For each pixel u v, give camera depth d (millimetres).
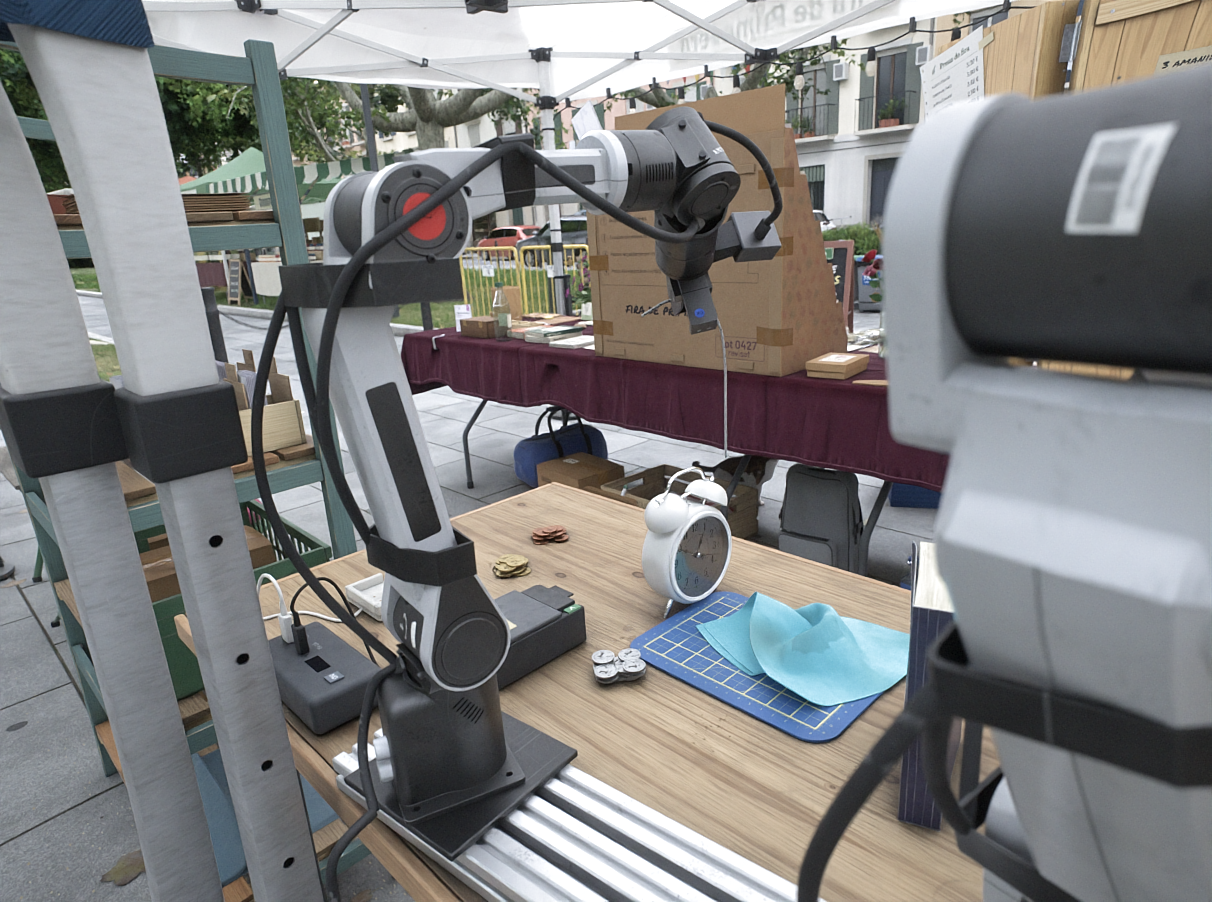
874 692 695
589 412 2637
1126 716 159
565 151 513
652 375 2410
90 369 502
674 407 2359
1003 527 158
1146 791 179
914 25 2882
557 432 3602
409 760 531
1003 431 164
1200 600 135
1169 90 139
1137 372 234
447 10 3605
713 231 630
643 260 2361
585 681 744
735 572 955
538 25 4003
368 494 505
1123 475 146
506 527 1140
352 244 469
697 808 577
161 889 598
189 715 1125
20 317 473
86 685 1687
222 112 25938
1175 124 134
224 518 500
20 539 3247
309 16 3375
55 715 2002
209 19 3115
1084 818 210
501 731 573
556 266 4568
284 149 1065
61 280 484
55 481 501
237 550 510
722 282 2167
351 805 598
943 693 188
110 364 7075
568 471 3116
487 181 474
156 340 452
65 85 407
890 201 169
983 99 169
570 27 3961
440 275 449
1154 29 1504
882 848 531
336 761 605
